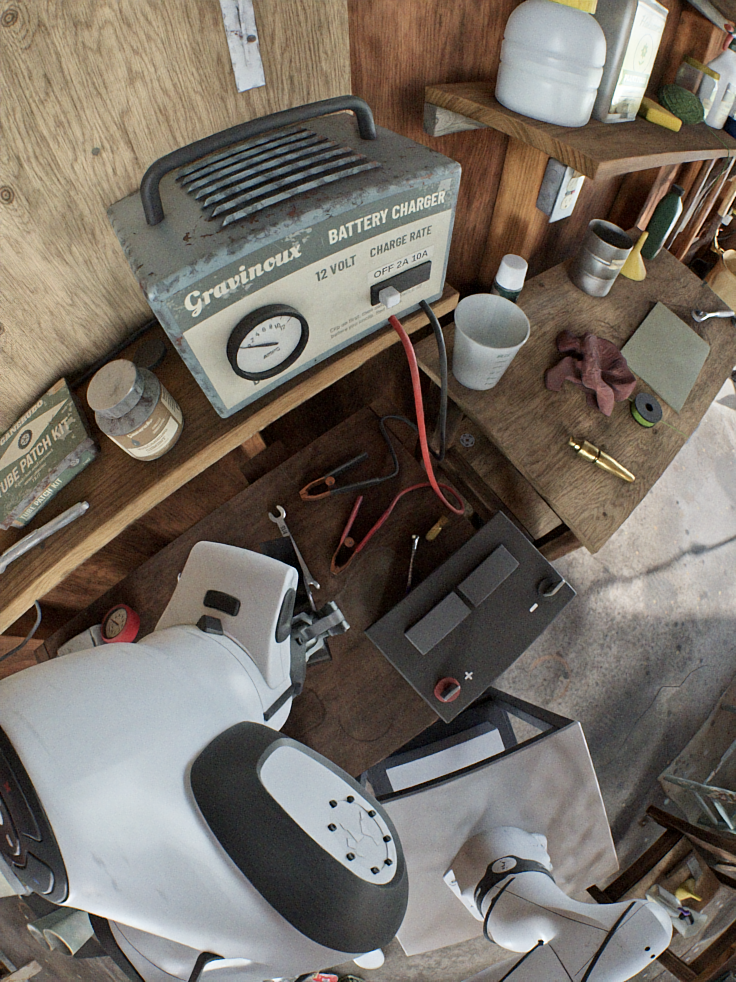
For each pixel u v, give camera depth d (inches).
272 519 23.35
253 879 3.14
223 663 6.83
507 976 6.55
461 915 16.58
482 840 18.54
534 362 26.32
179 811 3.48
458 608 15.42
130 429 9.09
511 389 25.51
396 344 32.87
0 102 3.59
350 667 20.45
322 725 19.29
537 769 20.86
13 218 6.41
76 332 10.74
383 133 8.45
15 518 9.35
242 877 3.16
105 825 2.61
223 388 9.67
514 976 6.42
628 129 10.26
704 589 49.85
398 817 20.12
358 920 3.09
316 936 2.77
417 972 28.88
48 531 9.67
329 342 10.81
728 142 13.37
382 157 7.81
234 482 33.54
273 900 3.00
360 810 5.05
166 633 7.08
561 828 18.91
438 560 22.46
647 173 28.00
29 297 8.54
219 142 6.35
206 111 7.68
